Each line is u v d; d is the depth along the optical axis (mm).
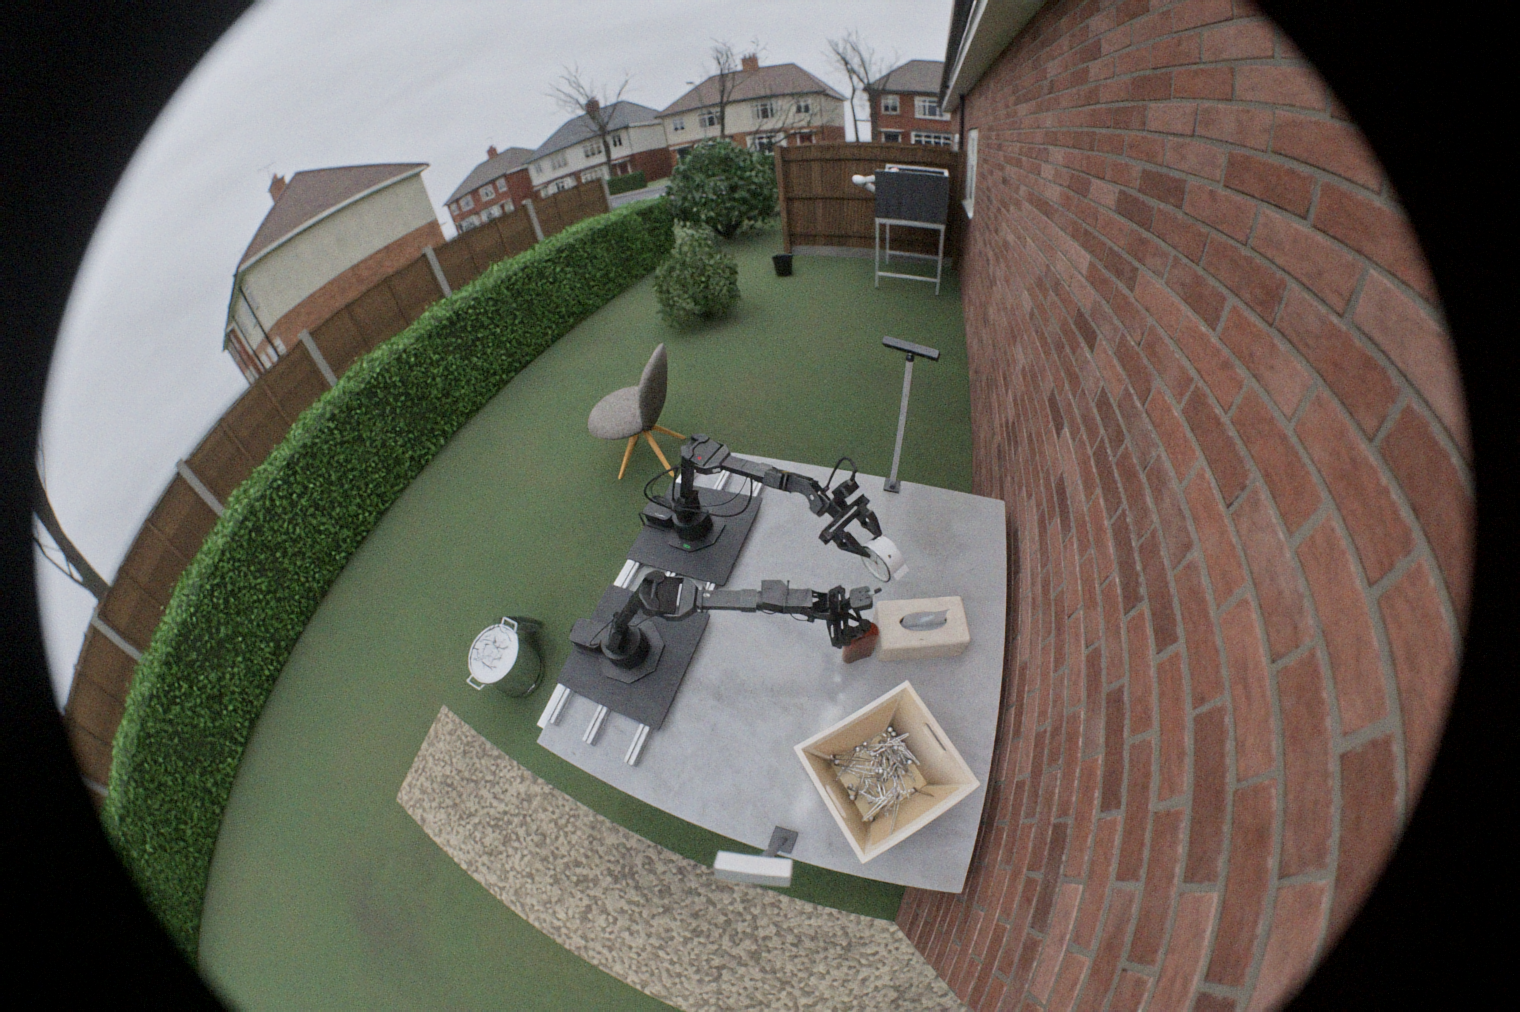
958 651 1070
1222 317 312
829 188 4781
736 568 1388
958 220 4391
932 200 3451
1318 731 107
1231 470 318
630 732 1070
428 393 3328
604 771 999
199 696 1151
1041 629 936
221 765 1198
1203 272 334
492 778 1617
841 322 4004
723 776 973
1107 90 420
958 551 1316
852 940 1078
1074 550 831
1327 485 150
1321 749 95
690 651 1179
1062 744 634
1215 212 259
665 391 2556
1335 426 134
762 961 1056
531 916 1171
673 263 3733
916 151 3934
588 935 1134
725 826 886
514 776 1628
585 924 1169
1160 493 501
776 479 964
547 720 1076
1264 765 161
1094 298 780
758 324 4157
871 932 1089
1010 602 1247
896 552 864
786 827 870
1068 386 986
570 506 2745
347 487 2644
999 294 2044
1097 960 224
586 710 1120
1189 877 182
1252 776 171
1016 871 564
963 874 714
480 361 3830
